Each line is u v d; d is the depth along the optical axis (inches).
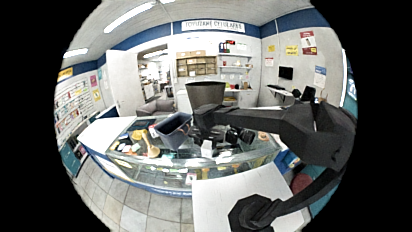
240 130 18.01
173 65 71.82
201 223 6.43
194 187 12.71
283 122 2.63
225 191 11.68
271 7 20.79
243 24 55.56
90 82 46.33
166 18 44.65
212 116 7.61
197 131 14.32
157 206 24.04
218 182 13.49
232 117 5.68
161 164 14.39
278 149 15.14
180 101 73.66
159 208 23.28
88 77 40.76
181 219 19.95
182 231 13.70
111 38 33.50
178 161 15.36
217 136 12.96
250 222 4.37
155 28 52.51
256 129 4.25
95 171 23.82
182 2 28.23
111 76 37.48
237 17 48.44
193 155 21.37
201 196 11.09
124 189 25.97
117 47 51.43
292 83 42.99
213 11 42.53
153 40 58.33
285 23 25.99
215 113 7.10
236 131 18.27
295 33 23.46
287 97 50.18
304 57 26.09
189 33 59.73
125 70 51.85
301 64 30.60
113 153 14.19
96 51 32.19
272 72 62.23
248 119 4.58
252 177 13.27
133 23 33.06
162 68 269.37
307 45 19.47
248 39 63.29
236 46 67.07
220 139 12.43
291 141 2.12
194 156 21.08
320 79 19.23
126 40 50.97
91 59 35.91
